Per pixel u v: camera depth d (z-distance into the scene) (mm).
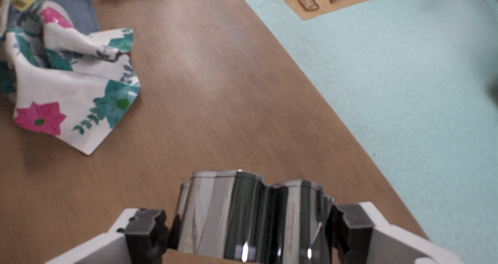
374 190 275
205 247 70
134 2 390
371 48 1708
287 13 1801
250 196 75
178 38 358
